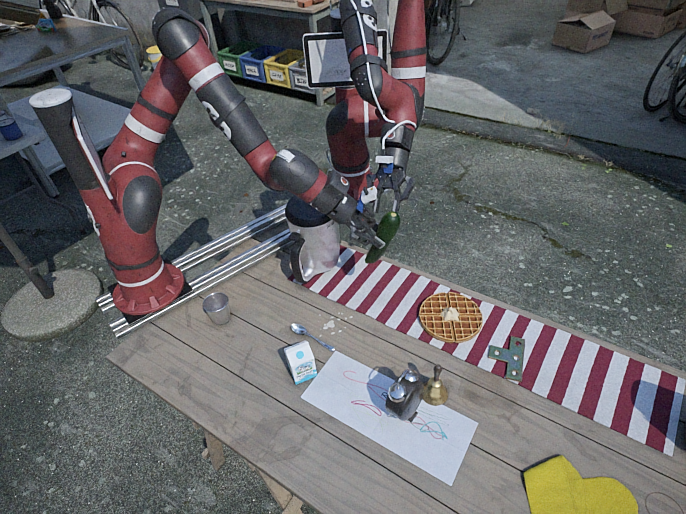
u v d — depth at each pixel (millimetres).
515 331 1236
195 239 2796
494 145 3416
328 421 1079
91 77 4987
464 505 928
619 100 3824
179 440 1841
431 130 3652
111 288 1393
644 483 941
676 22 4894
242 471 1734
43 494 1722
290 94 4354
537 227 2684
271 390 1150
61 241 2860
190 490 1695
